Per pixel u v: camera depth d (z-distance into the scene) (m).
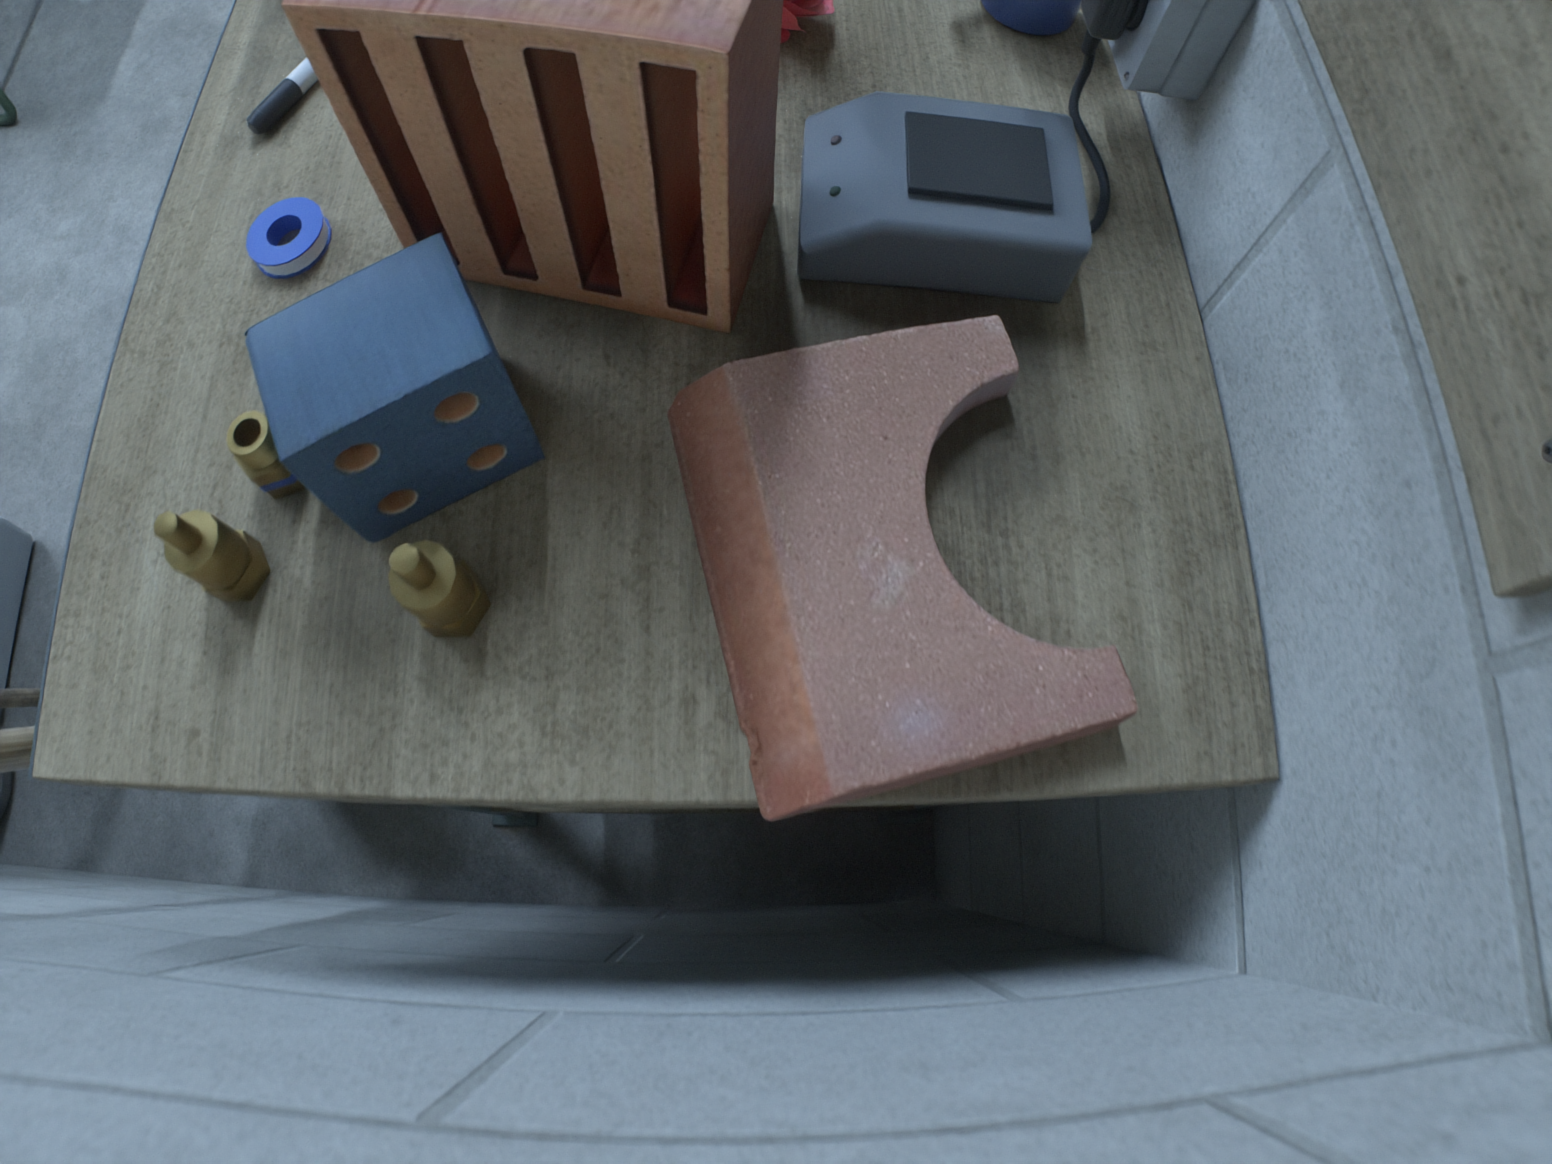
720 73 0.304
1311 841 0.399
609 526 0.454
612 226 0.414
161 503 0.453
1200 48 0.434
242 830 1.263
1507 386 0.252
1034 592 0.449
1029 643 0.411
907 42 0.554
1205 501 0.466
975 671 0.407
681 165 0.412
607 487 0.459
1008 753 0.409
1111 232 0.513
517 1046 0.358
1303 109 0.376
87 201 1.592
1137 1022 0.367
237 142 0.526
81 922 0.628
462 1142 0.230
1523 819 0.266
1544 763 0.258
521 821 1.275
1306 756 0.407
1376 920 0.343
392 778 0.417
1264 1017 0.343
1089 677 0.407
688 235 0.472
